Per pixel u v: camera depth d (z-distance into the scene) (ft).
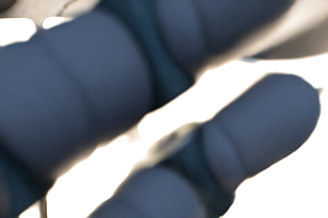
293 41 0.431
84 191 0.510
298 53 0.427
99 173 0.527
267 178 0.539
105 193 0.510
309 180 0.542
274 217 0.506
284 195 0.526
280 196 0.525
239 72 0.255
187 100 0.316
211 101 0.301
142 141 0.561
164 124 0.390
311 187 0.536
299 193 0.529
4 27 0.676
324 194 0.531
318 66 0.260
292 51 0.438
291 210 0.514
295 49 0.432
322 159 0.564
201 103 0.309
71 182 0.516
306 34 0.406
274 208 0.514
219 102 0.298
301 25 0.410
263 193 0.526
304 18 0.402
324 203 0.523
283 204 0.518
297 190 0.532
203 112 0.322
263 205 0.515
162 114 0.373
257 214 0.507
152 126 0.426
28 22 0.692
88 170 0.528
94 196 0.507
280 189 0.531
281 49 0.457
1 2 4.960
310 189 0.534
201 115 0.328
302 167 0.554
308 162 0.559
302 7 0.398
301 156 0.564
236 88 0.274
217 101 0.298
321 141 0.582
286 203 0.519
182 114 0.343
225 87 0.276
